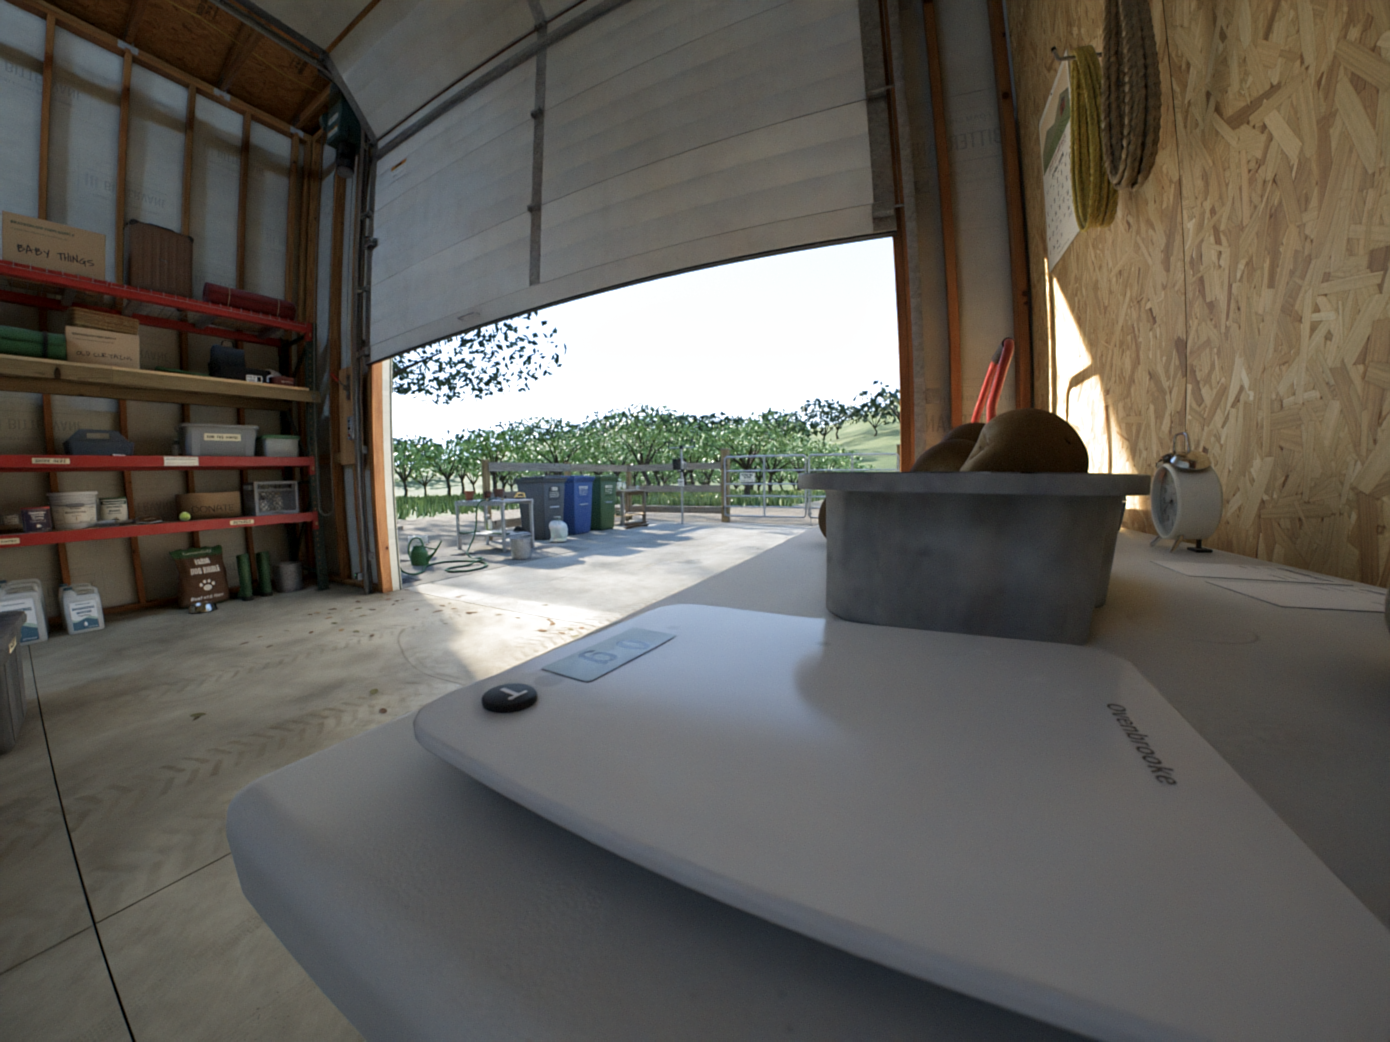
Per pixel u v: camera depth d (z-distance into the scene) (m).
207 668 1.867
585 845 0.105
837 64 1.623
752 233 1.877
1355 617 0.223
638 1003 0.066
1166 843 0.070
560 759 0.113
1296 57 0.353
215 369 2.880
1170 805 0.079
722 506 9.361
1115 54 0.611
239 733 1.355
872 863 0.076
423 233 2.845
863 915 0.065
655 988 0.069
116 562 2.758
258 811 0.107
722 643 0.201
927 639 0.193
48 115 2.148
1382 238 0.299
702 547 5.923
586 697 0.149
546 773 0.107
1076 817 0.080
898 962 0.059
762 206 1.843
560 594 3.511
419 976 0.071
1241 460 0.499
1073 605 0.206
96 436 2.627
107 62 2.379
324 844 0.098
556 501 7.022
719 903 0.087
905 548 0.244
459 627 2.659
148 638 2.222
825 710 0.137
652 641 0.204
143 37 2.495
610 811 0.093
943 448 0.391
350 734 1.416
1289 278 0.404
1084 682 0.139
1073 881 0.066
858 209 1.675
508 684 0.152
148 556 2.933
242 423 3.428
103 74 2.375
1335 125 0.326
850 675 0.162
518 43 2.350
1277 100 0.386
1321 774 0.101
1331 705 0.134
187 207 2.895
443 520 11.245
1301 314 0.393
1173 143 0.584
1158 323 0.686
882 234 1.654
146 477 2.906
